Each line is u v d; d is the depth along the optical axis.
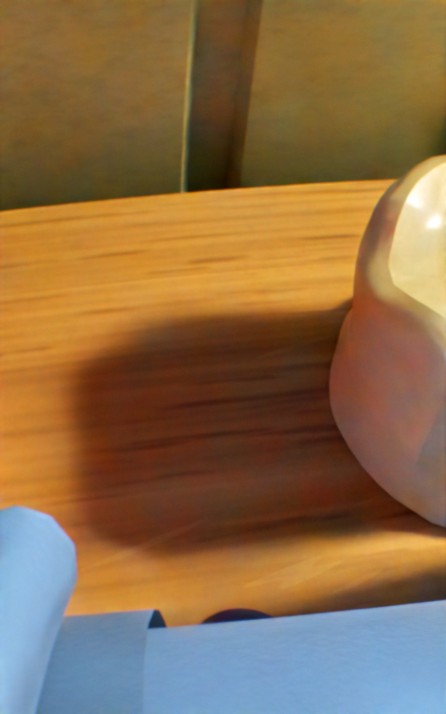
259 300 0.279
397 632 0.056
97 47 0.256
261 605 0.242
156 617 0.066
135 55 0.263
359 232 0.297
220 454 0.256
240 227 0.288
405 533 0.259
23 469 0.241
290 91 0.295
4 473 0.240
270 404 0.266
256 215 0.291
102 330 0.263
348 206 0.300
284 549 0.249
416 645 0.055
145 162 0.306
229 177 0.334
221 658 0.053
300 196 0.298
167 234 0.281
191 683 0.051
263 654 0.054
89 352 0.260
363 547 0.255
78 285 0.267
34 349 0.256
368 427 0.247
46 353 0.256
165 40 0.262
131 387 0.258
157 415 0.257
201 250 0.281
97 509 0.242
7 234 0.269
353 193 0.303
